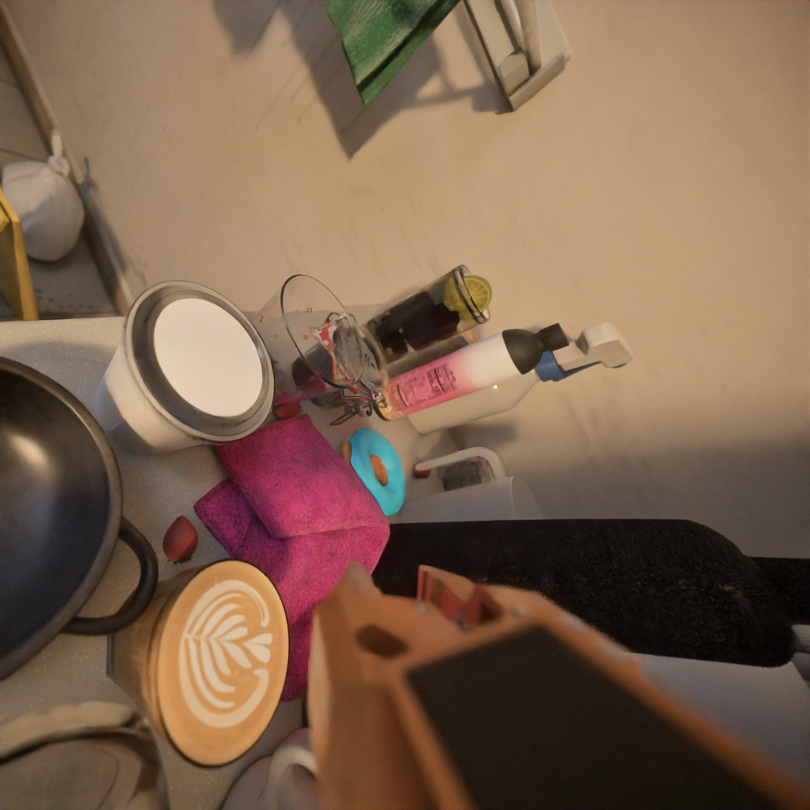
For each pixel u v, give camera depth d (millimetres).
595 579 230
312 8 651
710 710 321
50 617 142
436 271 613
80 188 1270
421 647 78
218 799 210
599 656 51
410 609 96
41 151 1311
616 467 524
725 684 317
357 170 659
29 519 178
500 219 542
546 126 493
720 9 405
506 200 533
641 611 224
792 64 386
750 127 406
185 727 139
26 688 172
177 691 141
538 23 474
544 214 511
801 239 402
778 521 453
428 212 600
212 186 891
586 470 546
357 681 68
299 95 698
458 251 585
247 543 257
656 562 221
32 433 183
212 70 814
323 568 291
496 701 50
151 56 923
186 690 144
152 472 247
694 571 209
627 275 475
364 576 140
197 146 893
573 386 532
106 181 1177
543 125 495
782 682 312
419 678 58
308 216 743
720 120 415
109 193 1182
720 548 215
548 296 527
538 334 366
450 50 540
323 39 649
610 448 523
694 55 418
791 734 299
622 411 506
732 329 438
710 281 439
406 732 64
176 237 1021
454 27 533
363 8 430
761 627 200
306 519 280
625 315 484
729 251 428
